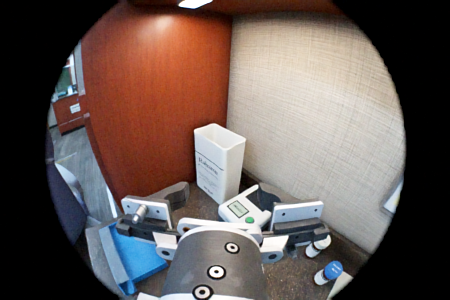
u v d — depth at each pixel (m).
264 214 0.393
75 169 1.768
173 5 0.266
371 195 0.251
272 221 0.115
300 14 0.249
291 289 0.264
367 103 0.221
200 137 0.455
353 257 0.283
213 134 0.534
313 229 0.105
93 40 0.199
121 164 0.374
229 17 0.381
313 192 0.386
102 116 0.292
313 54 0.276
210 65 0.431
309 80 0.309
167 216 0.115
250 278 0.055
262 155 0.499
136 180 0.426
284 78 0.357
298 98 0.348
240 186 0.583
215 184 0.481
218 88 0.489
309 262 0.322
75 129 2.904
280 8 0.258
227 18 0.380
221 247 0.070
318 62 0.275
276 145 0.445
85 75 0.223
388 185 0.213
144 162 0.424
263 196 0.164
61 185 0.654
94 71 0.234
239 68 0.453
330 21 0.209
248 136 0.520
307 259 0.332
